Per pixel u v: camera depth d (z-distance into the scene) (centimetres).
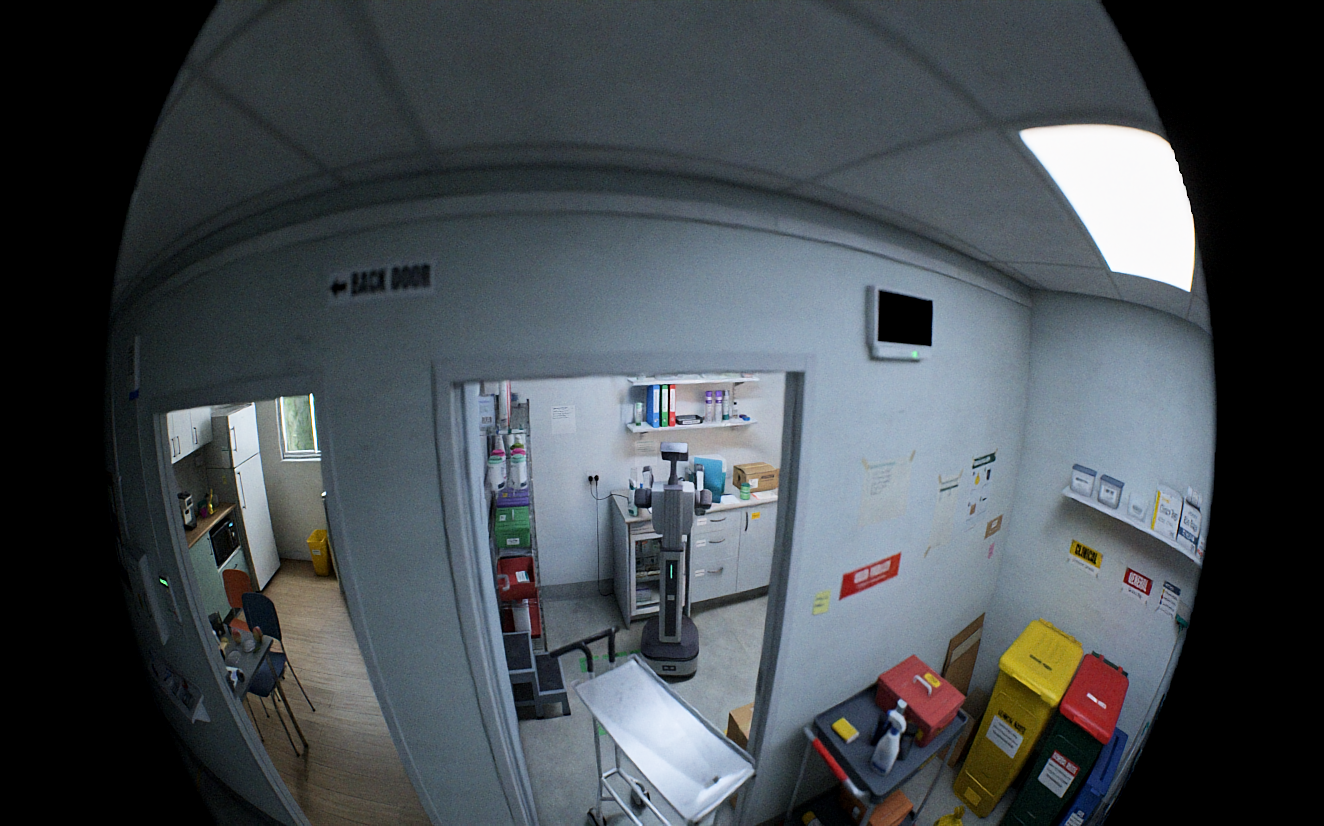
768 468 392.5
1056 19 14.7
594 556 393.0
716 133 78.2
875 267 130.9
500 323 99.0
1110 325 116.9
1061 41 17.3
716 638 339.5
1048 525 165.5
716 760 128.5
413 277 90.0
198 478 222.2
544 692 249.1
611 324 107.5
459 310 95.3
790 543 135.9
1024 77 29.6
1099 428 129.5
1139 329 93.7
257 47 18.9
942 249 141.9
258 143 39.9
